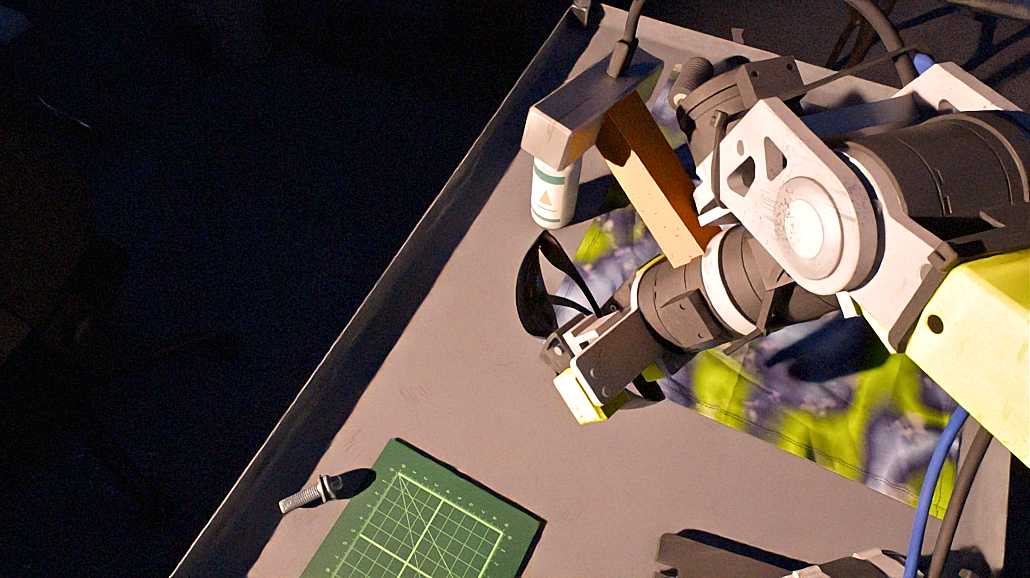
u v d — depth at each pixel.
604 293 0.580
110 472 1.392
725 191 0.275
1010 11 0.633
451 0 2.059
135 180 1.825
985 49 2.130
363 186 1.817
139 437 1.432
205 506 1.354
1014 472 1.398
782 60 0.292
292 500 0.470
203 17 1.893
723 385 0.533
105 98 1.999
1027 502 1.365
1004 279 0.171
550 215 0.598
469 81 2.048
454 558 0.461
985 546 0.464
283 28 2.182
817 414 0.521
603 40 0.767
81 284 1.124
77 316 0.977
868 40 1.437
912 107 0.259
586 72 0.320
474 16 2.033
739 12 2.234
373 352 0.550
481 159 0.666
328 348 1.549
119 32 2.165
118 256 1.165
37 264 0.915
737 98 0.300
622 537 0.471
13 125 0.847
